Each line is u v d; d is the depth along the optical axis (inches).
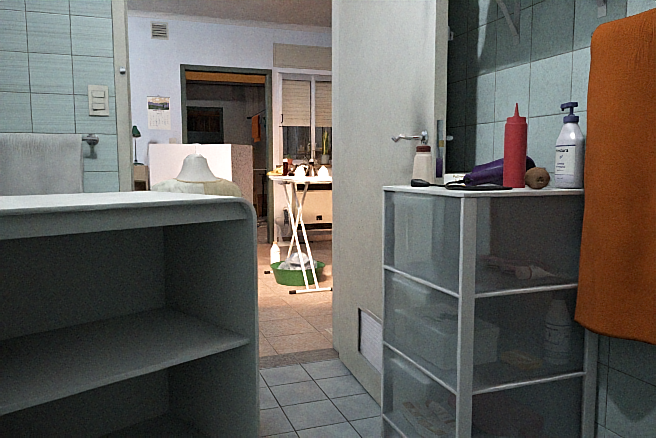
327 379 92.45
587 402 50.61
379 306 80.26
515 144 50.44
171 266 50.91
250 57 243.99
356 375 91.87
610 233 44.10
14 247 42.56
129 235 49.18
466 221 44.08
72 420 46.70
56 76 81.95
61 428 46.09
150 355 38.72
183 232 48.83
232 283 43.78
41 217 31.20
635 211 42.94
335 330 106.96
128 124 85.84
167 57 231.84
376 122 79.13
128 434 48.81
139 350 39.78
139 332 44.11
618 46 43.19
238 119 383.04
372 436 72.90
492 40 64.13
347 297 95.44
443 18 60.73
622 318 44.17
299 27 249.68
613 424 49.67
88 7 82.55
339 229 98.88
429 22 61.93
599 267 45.14
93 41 83.23
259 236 282.08
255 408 42.76
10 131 80.54
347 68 91.46
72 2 81.75
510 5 60.88
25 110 80.96
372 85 80.25
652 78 41.20
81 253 46.26
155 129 232.92
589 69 50.74
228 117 380.50
